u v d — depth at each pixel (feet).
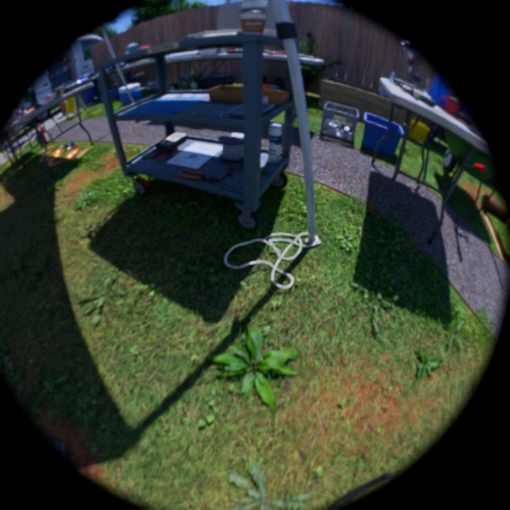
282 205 4.245
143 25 9.753
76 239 3.828
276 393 2.299
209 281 3.250
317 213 4.114
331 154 5.689
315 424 2.031
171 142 4.348
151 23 9.550
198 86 10.573
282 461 1.767
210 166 3.907
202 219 4.023
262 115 2.587
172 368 2.483
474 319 2.539
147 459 1.734
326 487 1.489
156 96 3.917
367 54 7.205
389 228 3.840
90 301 3.008
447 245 3.616
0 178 6.691
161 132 6.842
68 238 3.858
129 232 3.877
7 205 5.084
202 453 1.777
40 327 2.650
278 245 3.644
